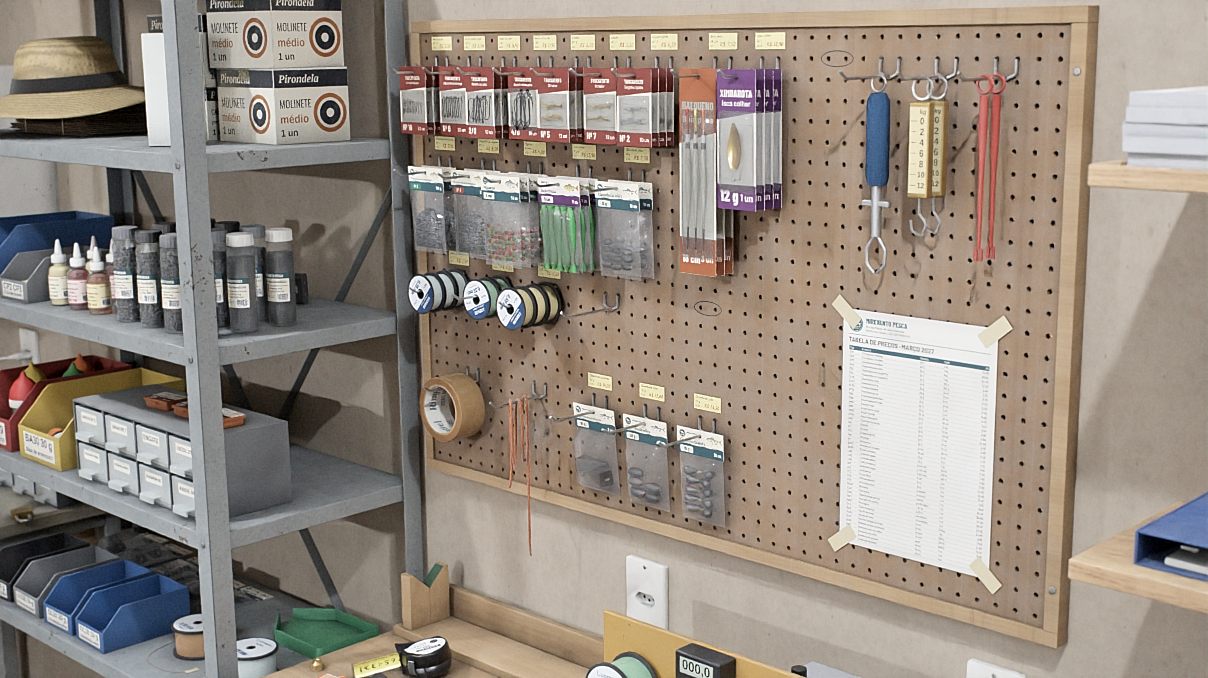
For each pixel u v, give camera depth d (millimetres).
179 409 2413
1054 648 1752
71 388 2745
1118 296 1635
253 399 2857
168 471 2358
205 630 2284
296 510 2365
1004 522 1748
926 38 1725
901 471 1835
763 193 1860
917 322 1788
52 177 3257
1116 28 1592
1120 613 1688
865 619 1935
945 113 1698
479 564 2461
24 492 3223
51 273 2566
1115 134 1610
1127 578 1393
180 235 2166
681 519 2103
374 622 2690
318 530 2770
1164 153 1314
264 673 2451
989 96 1681
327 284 2638
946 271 1752
